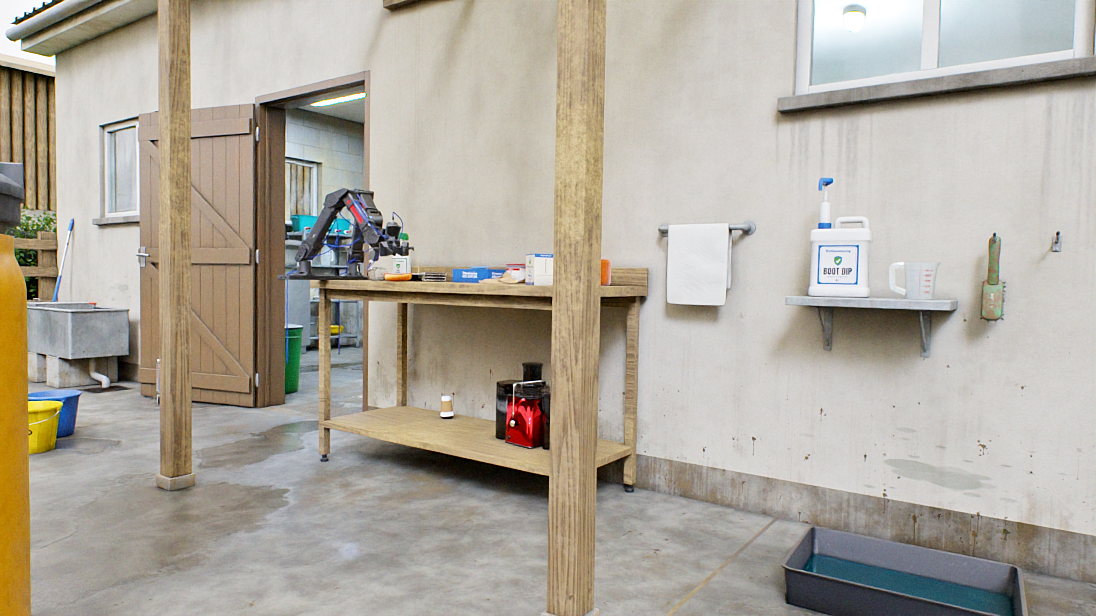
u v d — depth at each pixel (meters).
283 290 4.796
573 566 1.730
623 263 3.047
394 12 3.836
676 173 2.893
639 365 3.013
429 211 3.718
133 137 6.832
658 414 2.966
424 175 3.733
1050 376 2.181
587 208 1.701
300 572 2.109
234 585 2.013
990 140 2.257
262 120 4.618
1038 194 2.188
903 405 2.422
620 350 3.066
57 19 5.714
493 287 2.672
